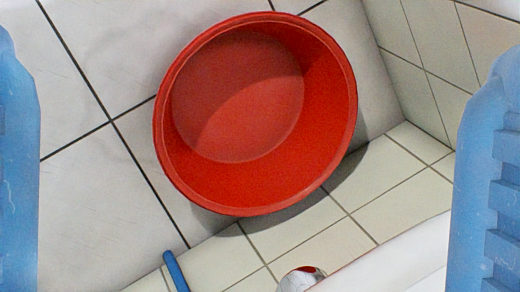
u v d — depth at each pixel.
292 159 1.207
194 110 1.163
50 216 1.151
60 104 1.092
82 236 1.181
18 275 0.071
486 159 0.069
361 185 1.203
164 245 1.238
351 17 1.202
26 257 0.071
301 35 1.098
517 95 0.067
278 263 1.126
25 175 0.070
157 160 1.178
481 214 0.070
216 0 1.115
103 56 1.088
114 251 1.210
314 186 1.167
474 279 0.071
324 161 1.171
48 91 1.079
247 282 1.119
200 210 1.237
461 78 0.998
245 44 1.152
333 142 1.169
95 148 1.135
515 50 0.072
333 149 1.166
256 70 1.174
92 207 1.169
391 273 0.456
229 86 1.169
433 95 1.128
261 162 1.223
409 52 1.119
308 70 1.183
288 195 1.165
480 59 0.917
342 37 1.209
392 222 1.095
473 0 0.853
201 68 1.142
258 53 1.165
